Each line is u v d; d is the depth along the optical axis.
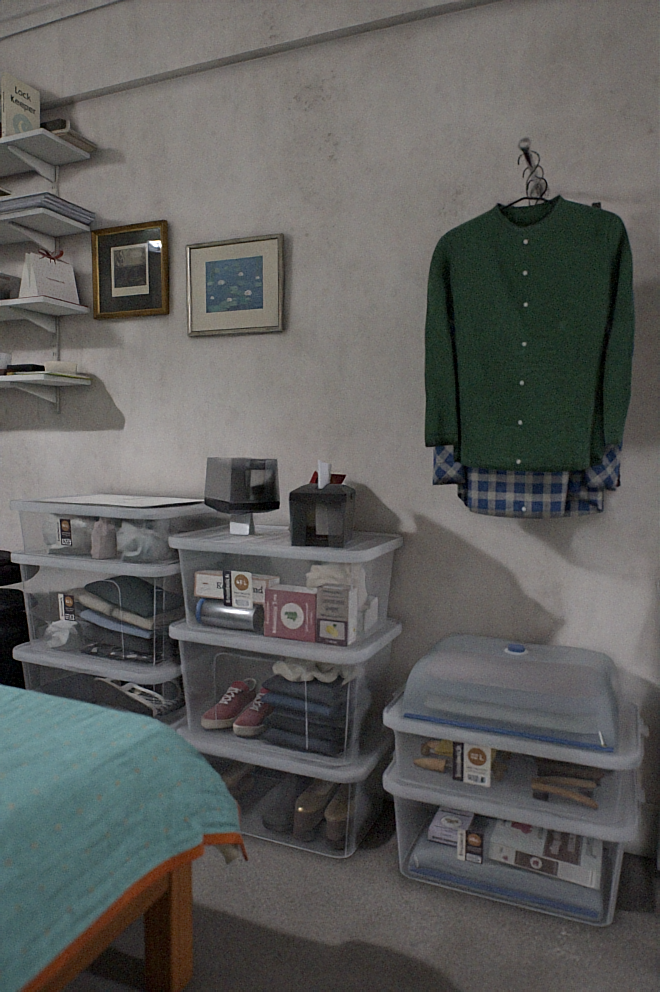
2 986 0.876
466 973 1.388
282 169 2.121
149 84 2.295
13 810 0.959
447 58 1.903
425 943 1.474
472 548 1.956
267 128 2.133
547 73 1.803
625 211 1.749
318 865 1.750
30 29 2.424
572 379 1.591
